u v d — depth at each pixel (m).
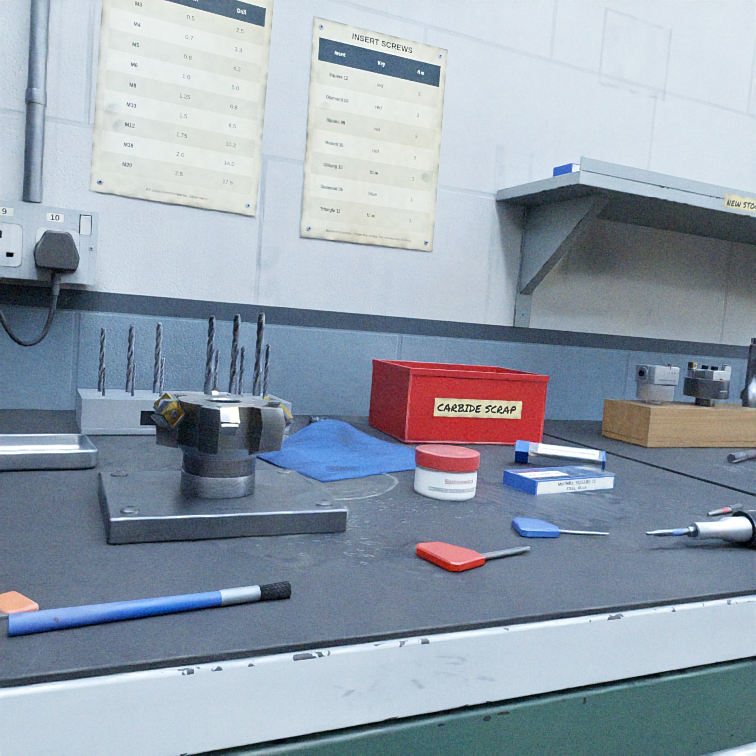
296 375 1.009
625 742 0.392
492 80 1.089
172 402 0.456
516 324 1.146
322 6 0.971
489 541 0.479
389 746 0.330
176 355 0.939
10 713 0.262
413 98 1.036
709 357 1.337
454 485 0.579
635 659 0.389
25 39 0.832
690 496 0.673
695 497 0.670
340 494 0.573
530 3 1.102
